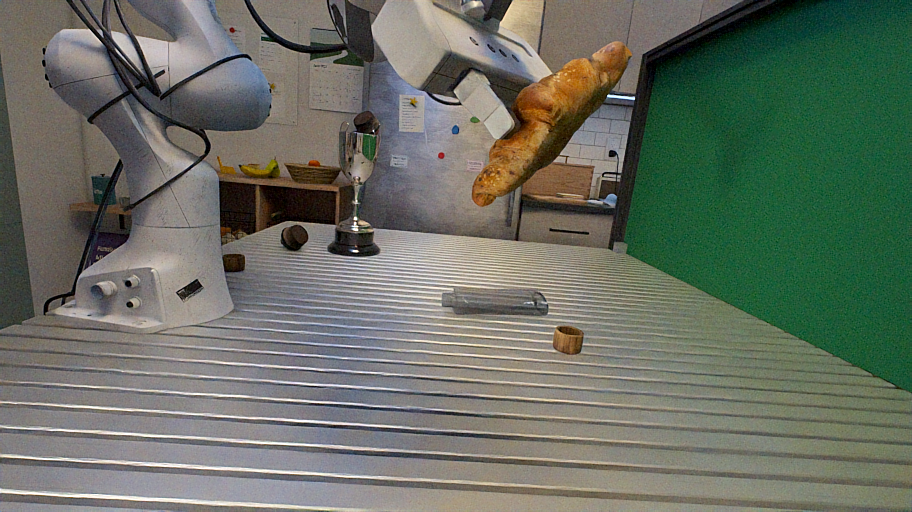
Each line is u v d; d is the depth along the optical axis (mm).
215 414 415
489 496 344
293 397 455
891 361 641
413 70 271
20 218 2062
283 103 2387
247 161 2464
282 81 2362
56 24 2213
